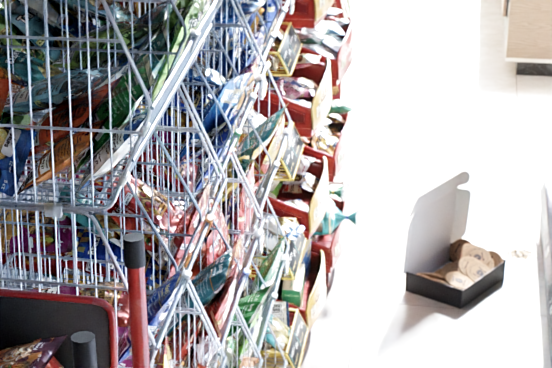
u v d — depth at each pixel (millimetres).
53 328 2322
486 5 8993
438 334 5286
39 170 2325
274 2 4131
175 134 3581
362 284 5670
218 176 3004
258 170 4223
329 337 5298
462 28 8588
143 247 2251
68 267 2967
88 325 2304
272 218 4809
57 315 2312
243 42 3873
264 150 4097
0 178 2346
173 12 2699
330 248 5542
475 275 5585
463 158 6782
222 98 3278
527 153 6807
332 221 5560
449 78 7799
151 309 2494
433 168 6688
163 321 2624
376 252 5918
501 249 5898
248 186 3755
